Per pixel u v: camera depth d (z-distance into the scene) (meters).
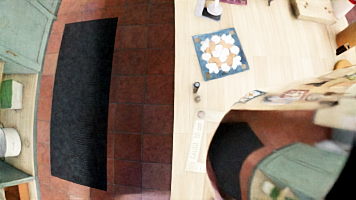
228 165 0.111
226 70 0.436
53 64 1.497
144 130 1.250
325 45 0.408
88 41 1.489
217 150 0.141
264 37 0.447
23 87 1.357
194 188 0.377
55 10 1.607
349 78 0.053
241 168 0.093
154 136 1.231
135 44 1.424
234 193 0.088
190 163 0.392
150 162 1.186
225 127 0.148
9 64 1.109
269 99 0.117
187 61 0.460
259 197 0.064
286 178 0.054
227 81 0.433
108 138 1.267
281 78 0.412
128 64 1.389
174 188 0.384
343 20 0.413
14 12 1.029
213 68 0.441
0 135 1.184
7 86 1.217
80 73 1.425
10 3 0.970
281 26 0.447
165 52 1.372
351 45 0.332
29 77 1.371
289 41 0.432
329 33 0.414
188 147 0.407
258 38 0.448
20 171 1.136
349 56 0.380
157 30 1.428
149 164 1.182
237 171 0.096
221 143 0.139
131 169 1.187
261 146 0.087
